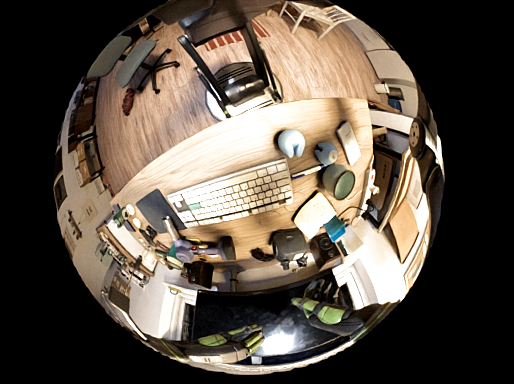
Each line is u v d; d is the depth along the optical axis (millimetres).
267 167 274
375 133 475
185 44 156
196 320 152
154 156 978
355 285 220
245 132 263
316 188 332
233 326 142
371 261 230
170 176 300
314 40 421
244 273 541
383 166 307
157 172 292
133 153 929
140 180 300
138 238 471
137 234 450
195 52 216
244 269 545
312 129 259
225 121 250
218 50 571
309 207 325
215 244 427
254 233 399
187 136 932
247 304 231
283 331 96
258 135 266
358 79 573
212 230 389
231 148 277
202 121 888
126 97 554
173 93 734
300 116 246
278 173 277
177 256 326
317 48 489
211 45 522
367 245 326
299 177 296
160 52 413
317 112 239
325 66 607
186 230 394
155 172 292
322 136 266
